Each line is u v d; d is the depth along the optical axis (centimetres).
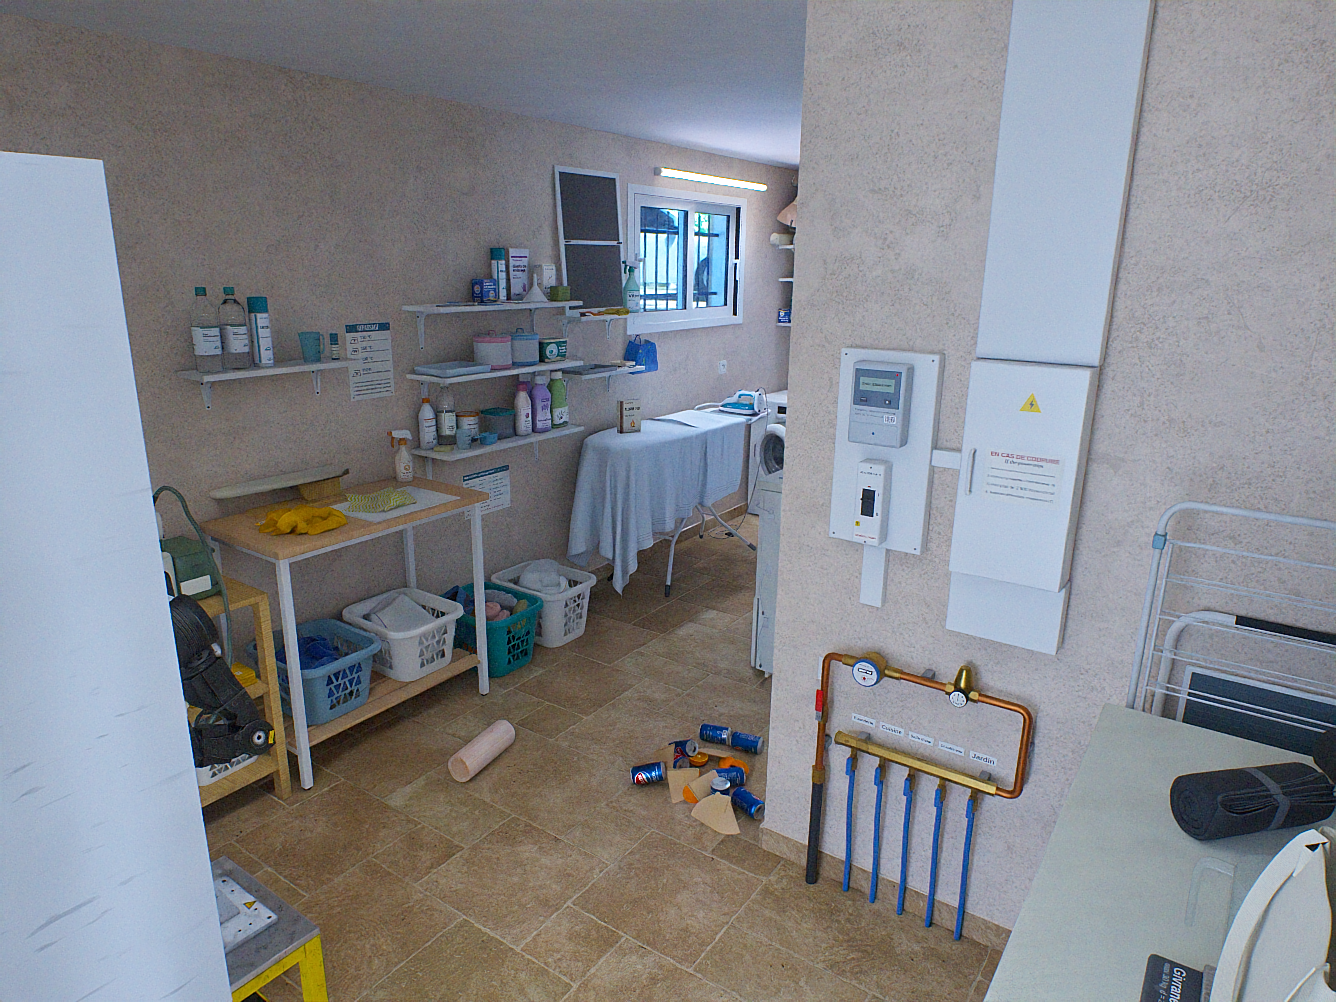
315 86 304.6
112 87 252.6
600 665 389.0
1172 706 193.2
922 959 226.7
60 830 74.7
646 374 498.7
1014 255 186.4
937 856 235.5
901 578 224.2
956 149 194.3
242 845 266.2
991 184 191.7
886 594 227.6
